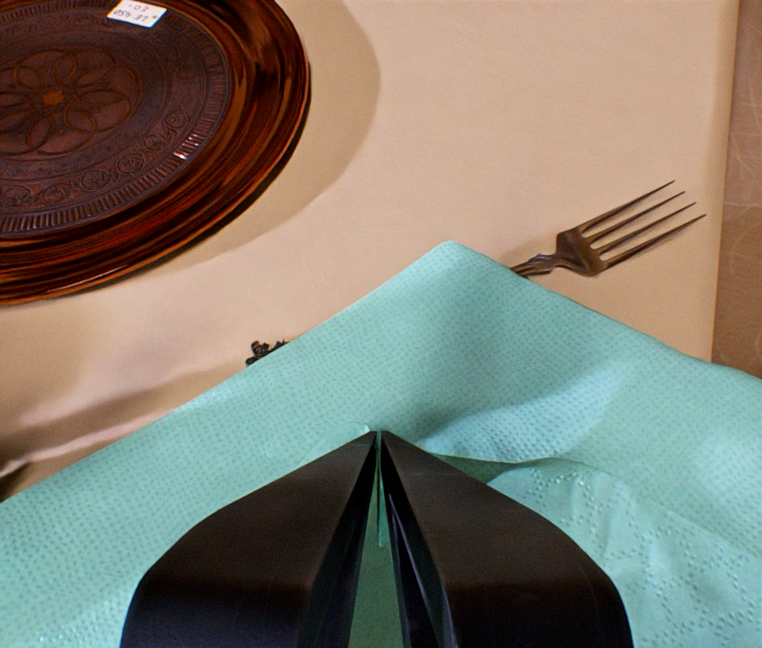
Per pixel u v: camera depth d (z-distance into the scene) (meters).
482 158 0.248
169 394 0.194
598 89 0.270
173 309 0.211
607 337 0.189
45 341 0.205
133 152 0.248
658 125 0.258
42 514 0.166
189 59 0.279
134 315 0.210
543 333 0.194
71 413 0.191
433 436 0.186
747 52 0.283
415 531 0.090
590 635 0.066
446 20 0.296
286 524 0.086
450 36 0.290
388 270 0.220
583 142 0.253
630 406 0.183
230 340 0.204
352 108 0.264
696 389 0.180
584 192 0.238
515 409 0.188
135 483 0.177
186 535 0.080
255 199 0.237
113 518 0.172
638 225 0.230
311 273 0.219
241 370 0.199
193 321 0.208
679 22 0.294
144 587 0.068
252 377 0.194
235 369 0.199
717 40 0.287
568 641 0.065
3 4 0.301
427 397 0.192
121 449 0.180
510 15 0.298
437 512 0.091
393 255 0.223
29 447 0.185
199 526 0.083
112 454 0.179
